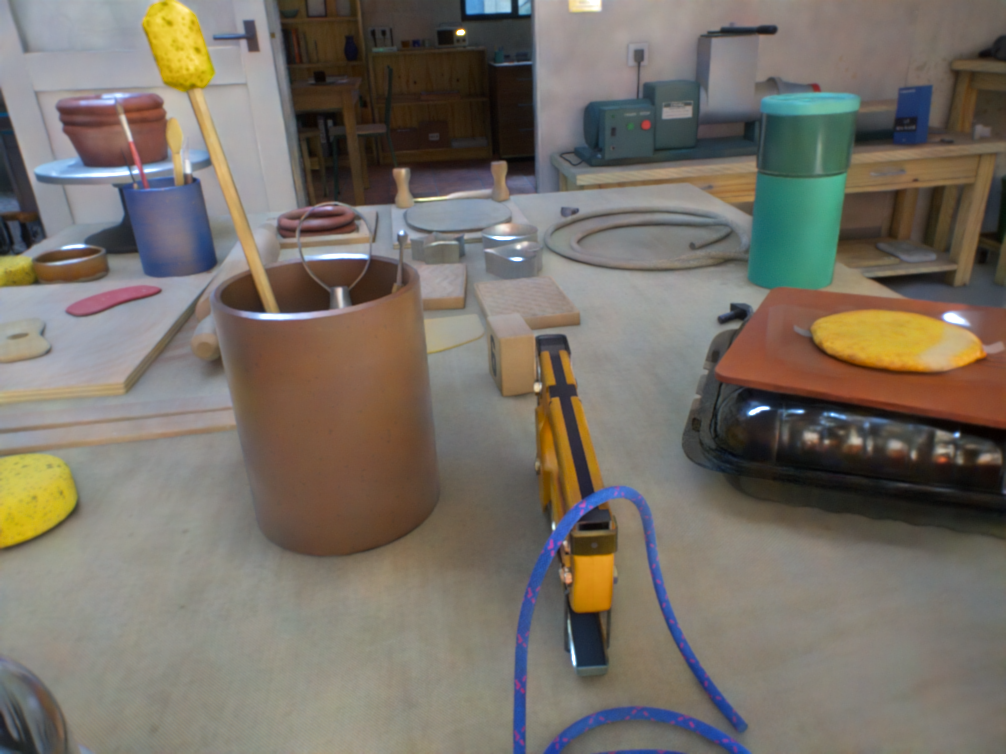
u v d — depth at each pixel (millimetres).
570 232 1051
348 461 403
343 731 321
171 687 347
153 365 688
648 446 519
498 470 500
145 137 1029
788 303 552
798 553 411
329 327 372
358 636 370
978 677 333
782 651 349
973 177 2920
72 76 2735
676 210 1115
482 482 488
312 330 371
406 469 426
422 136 6483
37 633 384
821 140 721
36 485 455
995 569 394
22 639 380
